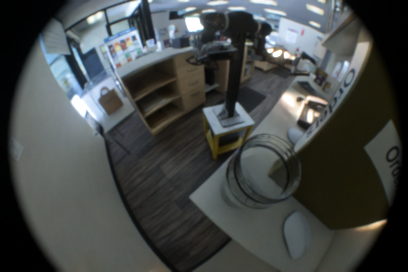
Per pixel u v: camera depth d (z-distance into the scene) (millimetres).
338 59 378
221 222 164
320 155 89
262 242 132
